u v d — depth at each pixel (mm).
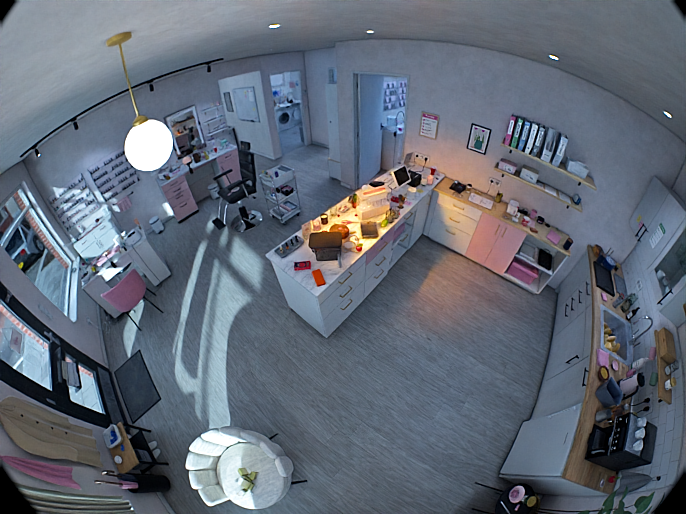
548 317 2224
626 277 1413
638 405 539
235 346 2224
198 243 3423
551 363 1648
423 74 2304
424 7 705
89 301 2198
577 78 1173
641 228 1091
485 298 2546
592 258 1717
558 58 884
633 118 903
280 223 3696
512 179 2317
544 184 2020
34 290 1015
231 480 991
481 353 2060
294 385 1953
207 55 1773
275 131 5178
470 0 484
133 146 581
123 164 2743
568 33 400
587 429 676
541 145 1854
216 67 3243
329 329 2178
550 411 1179
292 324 2436
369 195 2090
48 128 893
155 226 3558
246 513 1009
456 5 583
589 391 855
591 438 601
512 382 1769
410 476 1296
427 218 3085
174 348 2134
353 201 2371
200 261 3133
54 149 1595
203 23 642
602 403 742
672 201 647
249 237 3479
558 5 249
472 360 2021
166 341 2184
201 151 3865
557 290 2443
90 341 1710
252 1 542
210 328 2363
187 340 2226
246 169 3269
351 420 1710
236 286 2809
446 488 1162
